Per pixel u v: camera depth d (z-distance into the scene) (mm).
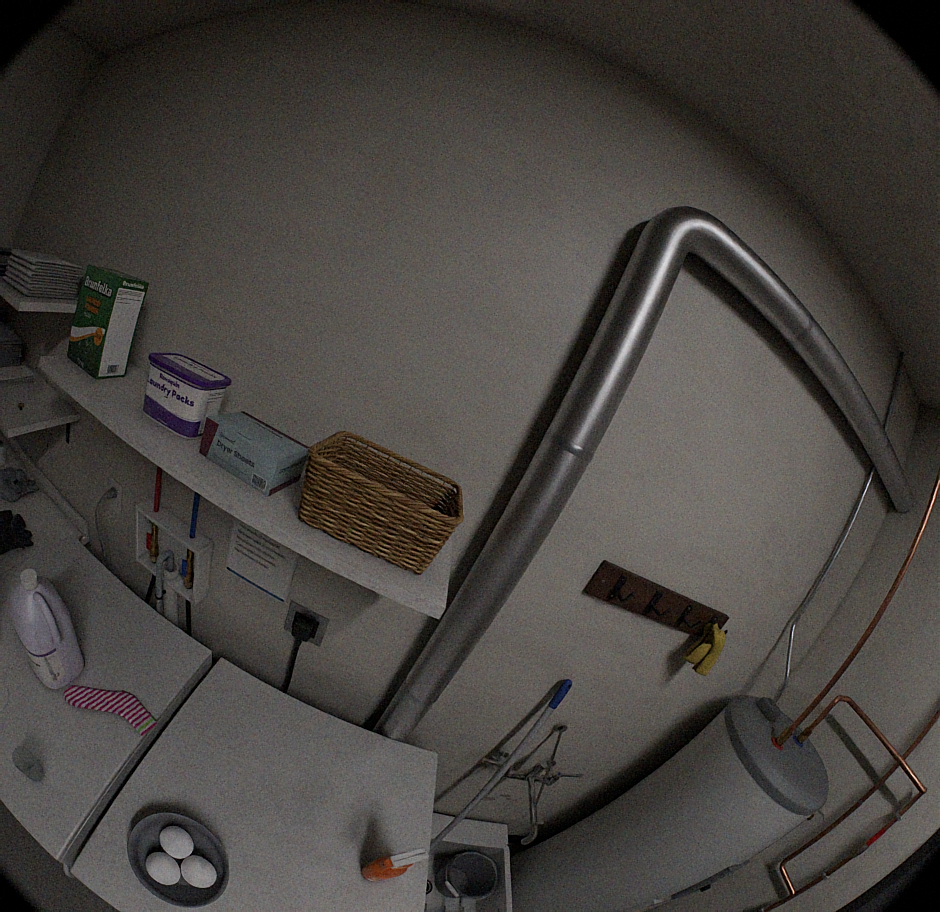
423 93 504
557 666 853
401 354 667
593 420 578
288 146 538
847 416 591
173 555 768
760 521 735
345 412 698
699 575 776
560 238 597
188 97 449
